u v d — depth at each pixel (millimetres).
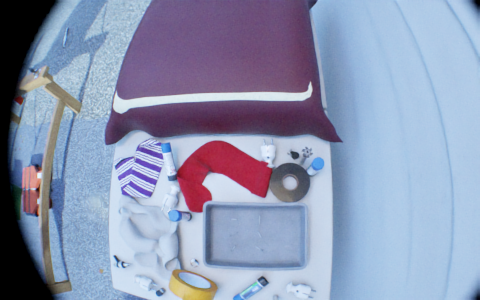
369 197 535
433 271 244
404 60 353
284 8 540
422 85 308
